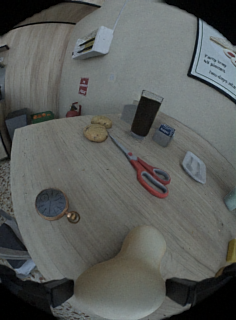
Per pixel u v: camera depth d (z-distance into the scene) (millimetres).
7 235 333
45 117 1321
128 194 163
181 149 365
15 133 209
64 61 1045
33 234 79
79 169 179
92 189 155
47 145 205
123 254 67
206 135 313
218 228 118
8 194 753
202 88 244
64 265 65
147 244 69
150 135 376
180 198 176
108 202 145
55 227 98
